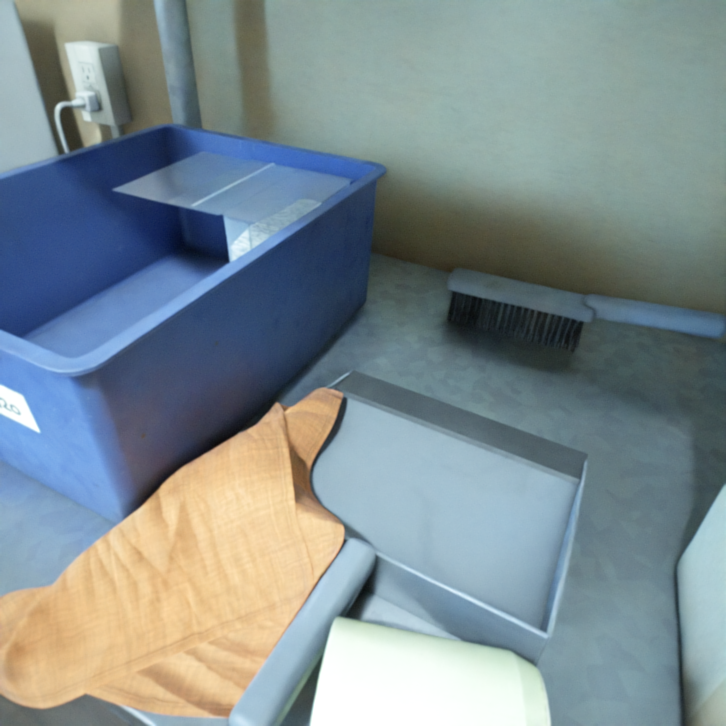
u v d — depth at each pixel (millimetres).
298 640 297
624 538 425
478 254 785
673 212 643
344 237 565
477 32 638
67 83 976
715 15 536
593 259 714
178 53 735
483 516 433
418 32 667
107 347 318
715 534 340
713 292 669
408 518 429
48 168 569
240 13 759
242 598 371
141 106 926
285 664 286
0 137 866
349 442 492
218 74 825
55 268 608
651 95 594
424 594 351
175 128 690
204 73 836
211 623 360
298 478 433
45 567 391
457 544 412
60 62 957
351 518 428
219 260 758
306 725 317
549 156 673
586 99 623
